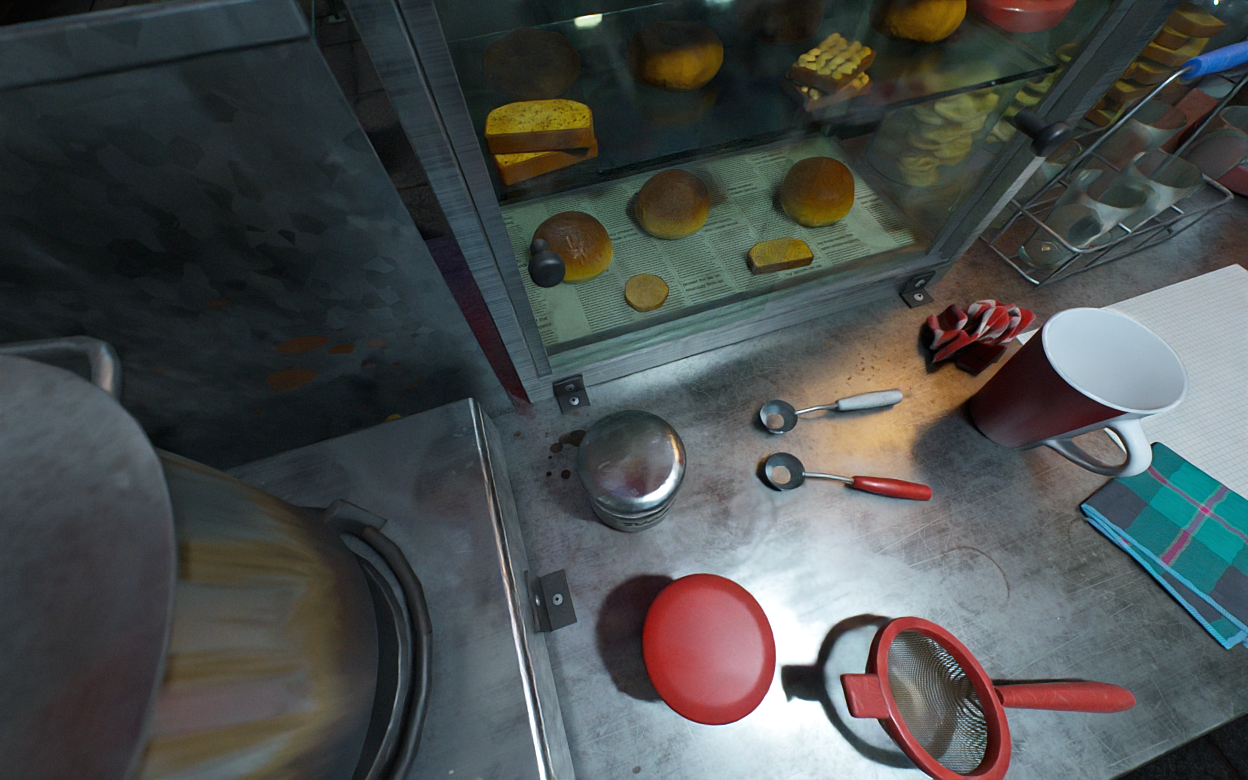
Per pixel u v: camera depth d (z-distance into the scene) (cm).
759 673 24.1
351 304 24.9
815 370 42.0
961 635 31.3
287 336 25.3
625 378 42.1
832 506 35.9
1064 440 34.2
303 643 14.6
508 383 42.1
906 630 28.7
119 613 9.6
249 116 16.4
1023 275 46.5
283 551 15.5
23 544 10.1
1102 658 30.5
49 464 11.1
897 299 45.9
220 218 19.0
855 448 38.2
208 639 11.5
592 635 31.8
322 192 19.4
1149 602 32.1
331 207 20.1
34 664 9.0
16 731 8.5
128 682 9.0
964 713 27.7
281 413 30.6
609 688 30.3
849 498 36.2
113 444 11.5
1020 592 32.6
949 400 40.2
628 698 30.0
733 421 39.7
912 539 34.5
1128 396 32.3
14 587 9.6
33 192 16.2
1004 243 49.4
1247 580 32.1
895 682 30.1
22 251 17.6
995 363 42.0
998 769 24.2
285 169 18.2
